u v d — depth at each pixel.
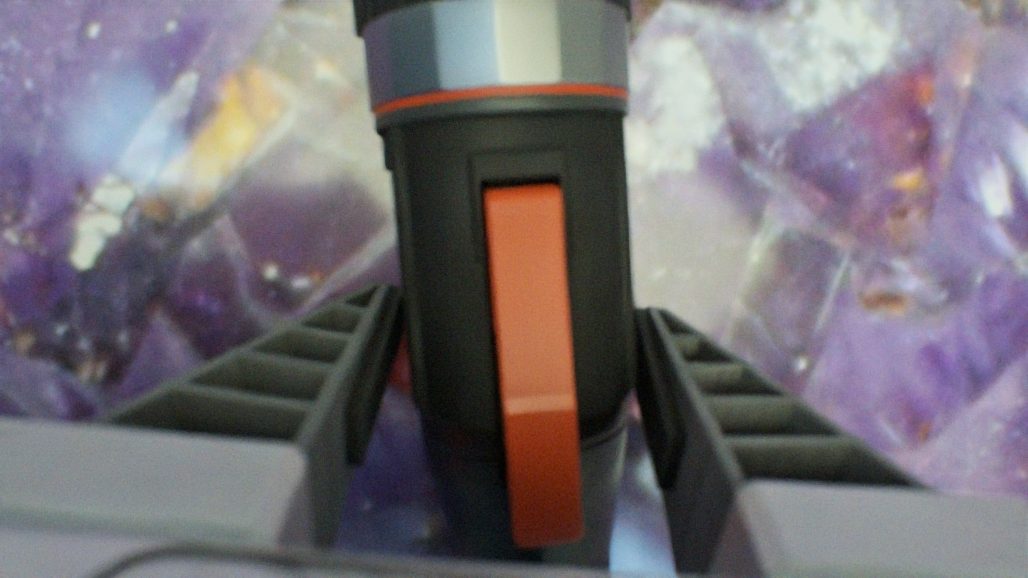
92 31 0.109
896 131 0.129
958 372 0.137
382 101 0.090
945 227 0.132
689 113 0.123
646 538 0.133
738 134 0.125
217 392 0.072
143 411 0.069
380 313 0.100
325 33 0.114
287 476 0.057
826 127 0.127
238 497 0.054
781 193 0.127
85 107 0.111
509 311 0.085
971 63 0.129
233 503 0.053
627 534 0.132
